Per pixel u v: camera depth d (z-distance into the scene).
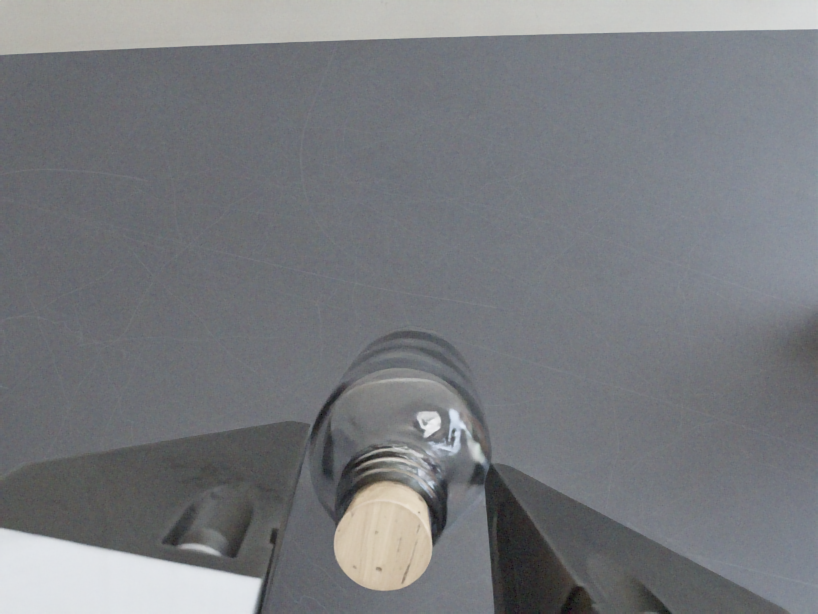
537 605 0.085
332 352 0.292
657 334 0.326
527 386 0.297
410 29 0.536
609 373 0.308
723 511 0.276
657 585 0.080
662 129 0.427
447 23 0.541
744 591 0.085
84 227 0.310
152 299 0.293
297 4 0.490
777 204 0.401
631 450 0.286
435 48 0.440
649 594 0.078
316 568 0.238
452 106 0.406
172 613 0.051
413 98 0.405
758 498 0.282
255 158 0.354
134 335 0.281
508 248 0.344
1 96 0.352
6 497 0.063
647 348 0.320
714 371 0.318
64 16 0.448
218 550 0.064
